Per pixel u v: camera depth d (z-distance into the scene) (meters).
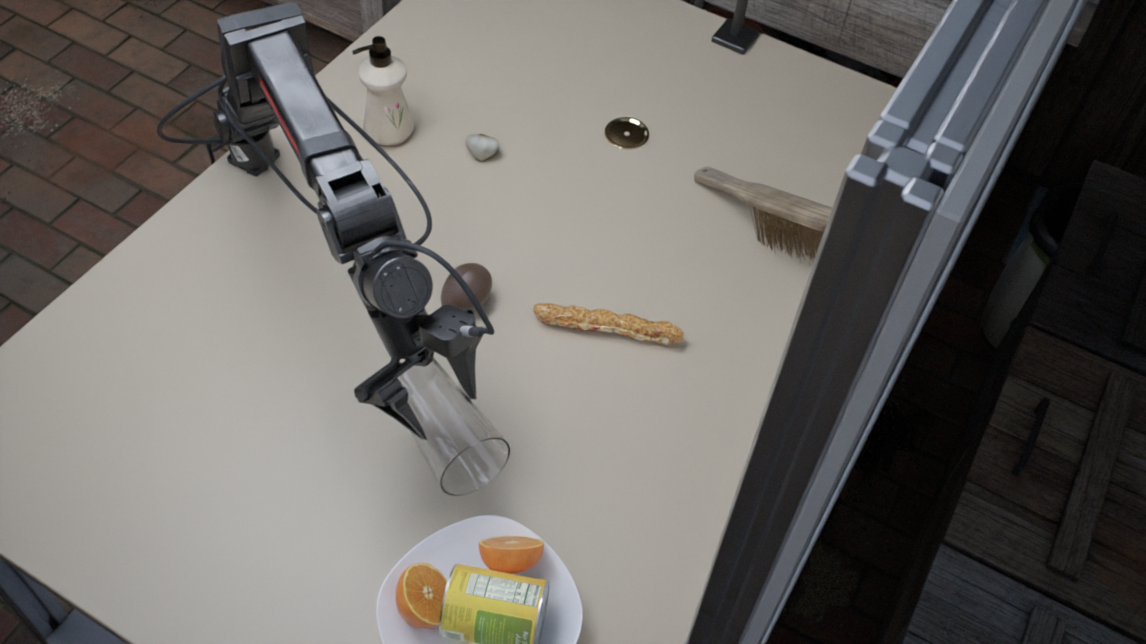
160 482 1.314
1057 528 1.446
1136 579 1.409
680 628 1.241
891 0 1.846
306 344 1.445
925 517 2.078
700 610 0.415
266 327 1.457
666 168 1.678
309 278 1.511
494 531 1.269
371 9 2.519
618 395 1.424
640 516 1.322
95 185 2.558
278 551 1.270
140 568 1.249
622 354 1.463
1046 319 1.657
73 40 2.858
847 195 0.238
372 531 1.291
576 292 1.522
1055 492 1.479
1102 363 1.613
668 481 1.352
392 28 1.837
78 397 1.378
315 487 1.321
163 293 1.481
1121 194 1.826
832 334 0.278
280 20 1.229
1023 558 1.417
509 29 1.854
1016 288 2.240
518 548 1.196
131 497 1.300
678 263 1.565
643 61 1.824
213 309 1.470
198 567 1.253
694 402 1.424
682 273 1.554
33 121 2.670
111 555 1.256
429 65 1.788
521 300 1.509
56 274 2.399
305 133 1.178
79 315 1.452
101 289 1.480
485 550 1.205
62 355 1.414
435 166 1.652
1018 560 1.415
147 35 2.880
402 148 1.671
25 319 2.322
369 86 1.578
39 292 2.366
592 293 1.523
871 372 0.273
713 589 0.398
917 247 0.239
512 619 1.155
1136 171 2.573
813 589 2.050
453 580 1.174
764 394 1.438
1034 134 2.640
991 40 0.264
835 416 0.292
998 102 0.249
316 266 1.524
